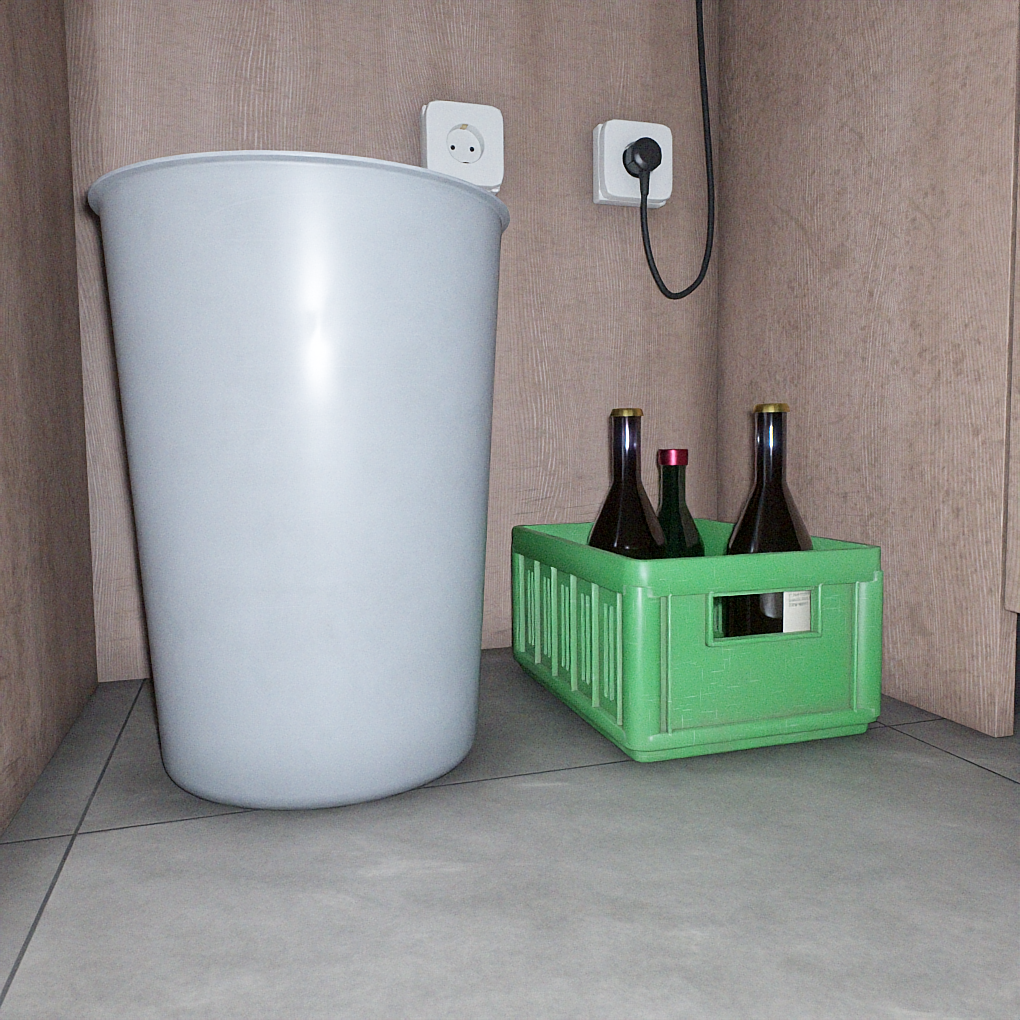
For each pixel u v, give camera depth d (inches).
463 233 21.77
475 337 22.71
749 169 37.94
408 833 20.36
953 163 27.10
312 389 19.97
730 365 39.98
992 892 17.38
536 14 37.40
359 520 20.71
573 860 18.94
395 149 35.99
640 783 23.17
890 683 30.60
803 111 34.19
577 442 39.31
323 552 20.53
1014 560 25.51
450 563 22.61
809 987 14.44
